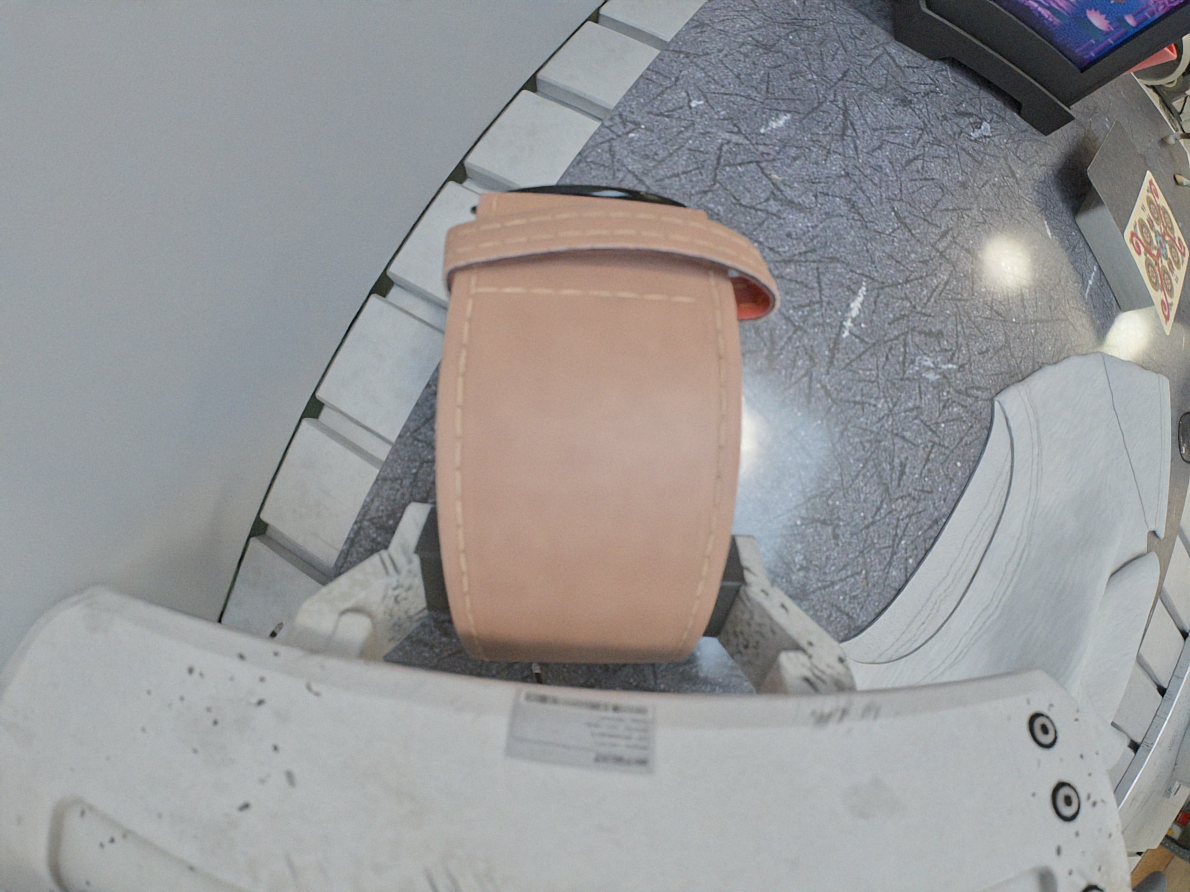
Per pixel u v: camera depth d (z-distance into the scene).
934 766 0.058
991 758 0.058
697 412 0.077
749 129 0.179
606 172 0.175
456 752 0.057
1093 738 0.057
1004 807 0.050
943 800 0.053
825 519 0.184
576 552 0.080
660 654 0.100
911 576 0.187
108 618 0.058
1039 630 0.166
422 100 0.125
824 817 0.053
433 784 0.053
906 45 0.185
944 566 0.187
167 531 0.116
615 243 0.074
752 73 0.179
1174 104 1.045
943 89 0.187
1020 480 0.188
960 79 0.188
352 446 0.176
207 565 0.146
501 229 0.078
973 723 0.063
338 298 0.154
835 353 0.183
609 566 0.082
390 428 0.174
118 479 0.087
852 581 0.185
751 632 0.099
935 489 0.188
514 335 0.076
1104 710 0.200
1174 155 0.215
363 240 0.148
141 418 0.089
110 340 0.069
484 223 0.079
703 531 0.080
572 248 0.074
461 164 0.360
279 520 0.172
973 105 0.189
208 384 0.110
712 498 0.079
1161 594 0.221
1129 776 0.211
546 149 0.176
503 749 0.059
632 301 0.079
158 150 0.057
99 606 0.059
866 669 0.182
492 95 0.160
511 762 0.057
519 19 0.135
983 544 0.188
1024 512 0.188
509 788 0.054
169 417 0.099
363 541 0.171
